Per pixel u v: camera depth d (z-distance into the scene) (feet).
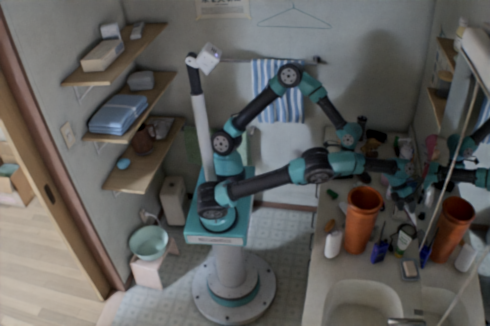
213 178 5.895
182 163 9.384
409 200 4.864
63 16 5.223
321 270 5.221
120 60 5.730
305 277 8.133
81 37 5.758
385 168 4.549
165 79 7.325
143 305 8.046
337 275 5.131
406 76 6.381
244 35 6.687
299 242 8.818
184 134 8.278
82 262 7.248
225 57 7.104
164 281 8.442
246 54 6.954
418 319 4.038
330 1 5.834
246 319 7.421
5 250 9.555
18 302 8.325
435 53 5.391
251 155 8.451
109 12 6.394
